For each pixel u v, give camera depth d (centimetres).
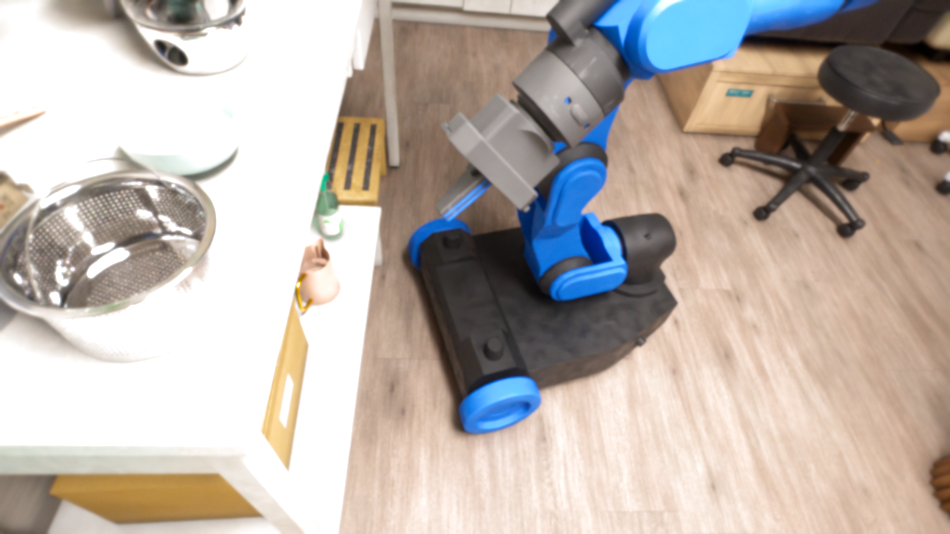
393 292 152.8
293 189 49.3
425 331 145.4
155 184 39.4
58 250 38.4
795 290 168.0
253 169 50.6
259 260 43.7
